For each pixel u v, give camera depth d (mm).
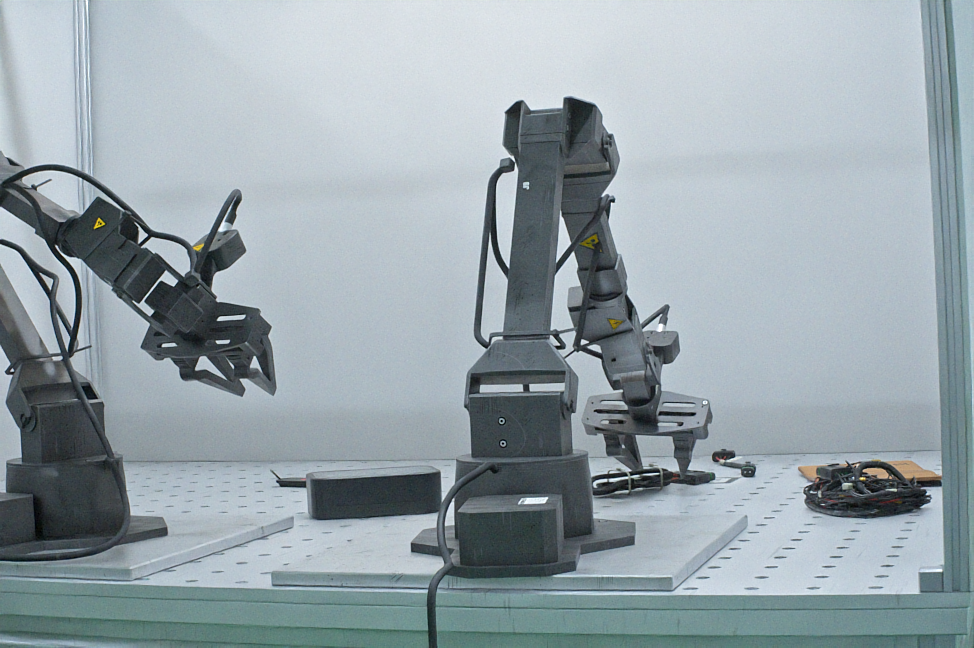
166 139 2693
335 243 2606
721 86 2411
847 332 2366
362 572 1463
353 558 1544
